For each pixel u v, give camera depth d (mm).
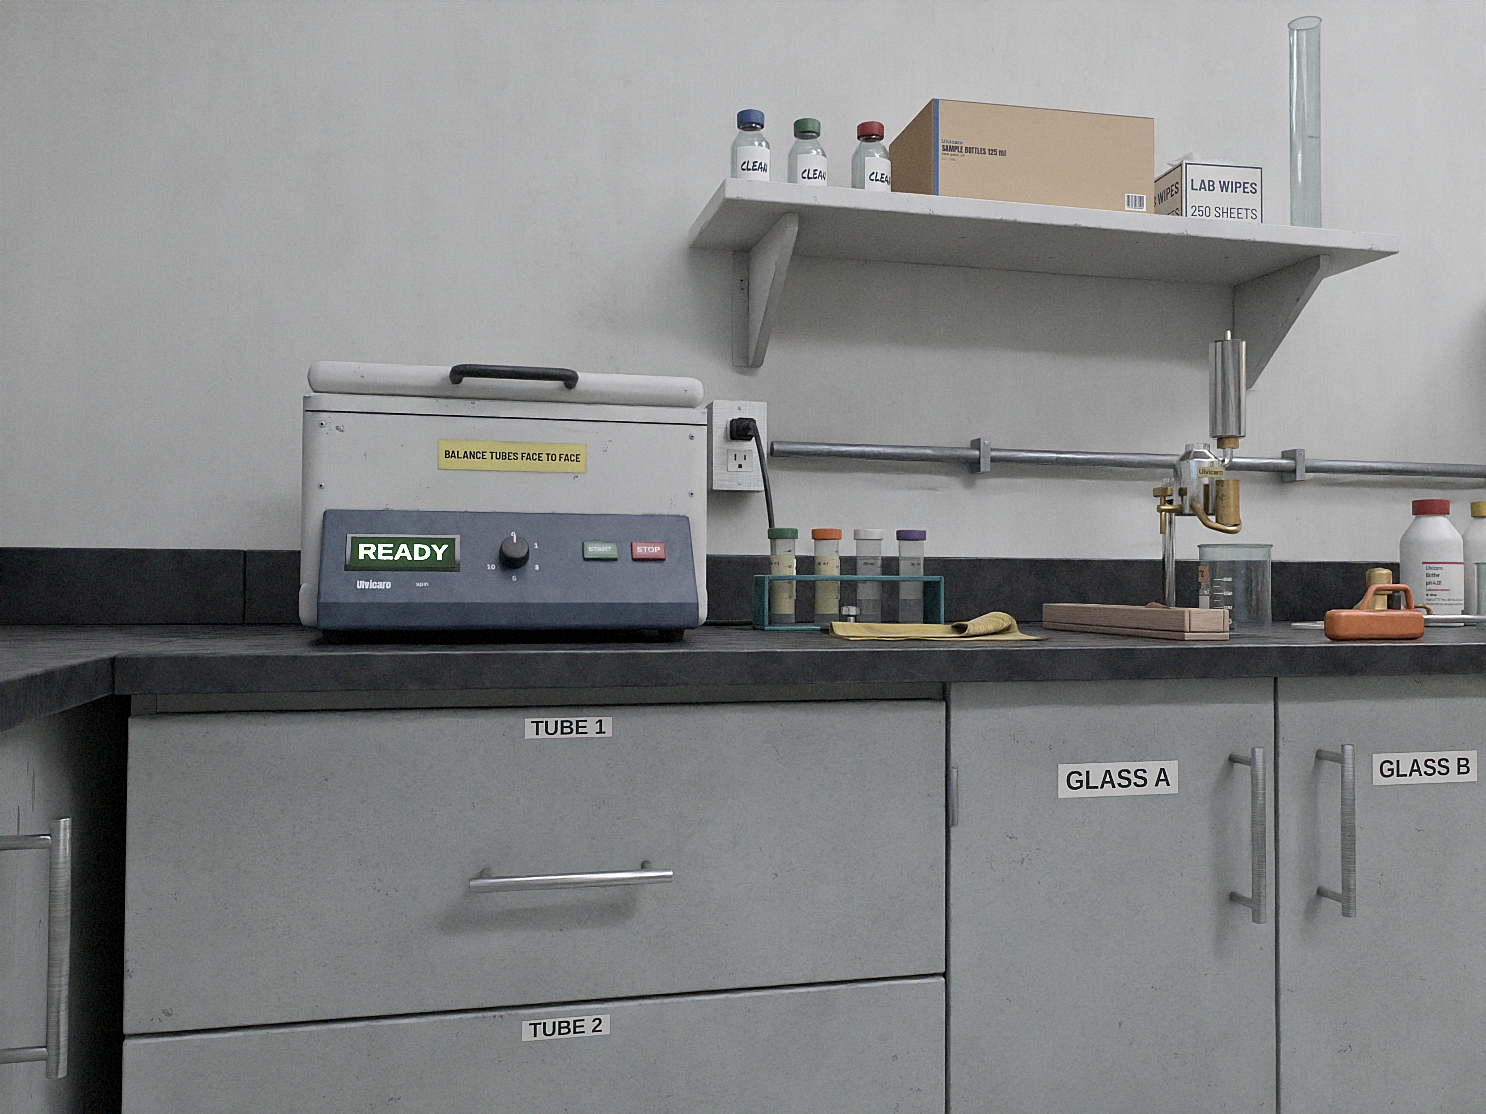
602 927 1004
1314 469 1825
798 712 1047
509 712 990
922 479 1712
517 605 1051
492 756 986
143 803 924
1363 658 1147
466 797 980
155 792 926
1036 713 1100
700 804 1025
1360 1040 1173
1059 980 1099
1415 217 1917
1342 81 1890
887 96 1712
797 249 1640
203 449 1490
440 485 1087
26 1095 873
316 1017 950
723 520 1643
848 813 1056
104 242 1469
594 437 1120
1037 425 1755
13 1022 786
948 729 1084
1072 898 1104
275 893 945
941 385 1722
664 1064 1013
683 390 1143
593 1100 999
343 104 1538
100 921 1059
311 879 951
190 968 929
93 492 1460
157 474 1478
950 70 1735
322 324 1526
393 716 968
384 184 1548
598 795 1005
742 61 1663
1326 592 1839
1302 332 1864
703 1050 1021
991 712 1089
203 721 935
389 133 1550
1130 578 1762
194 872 931
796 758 1046
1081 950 1105
